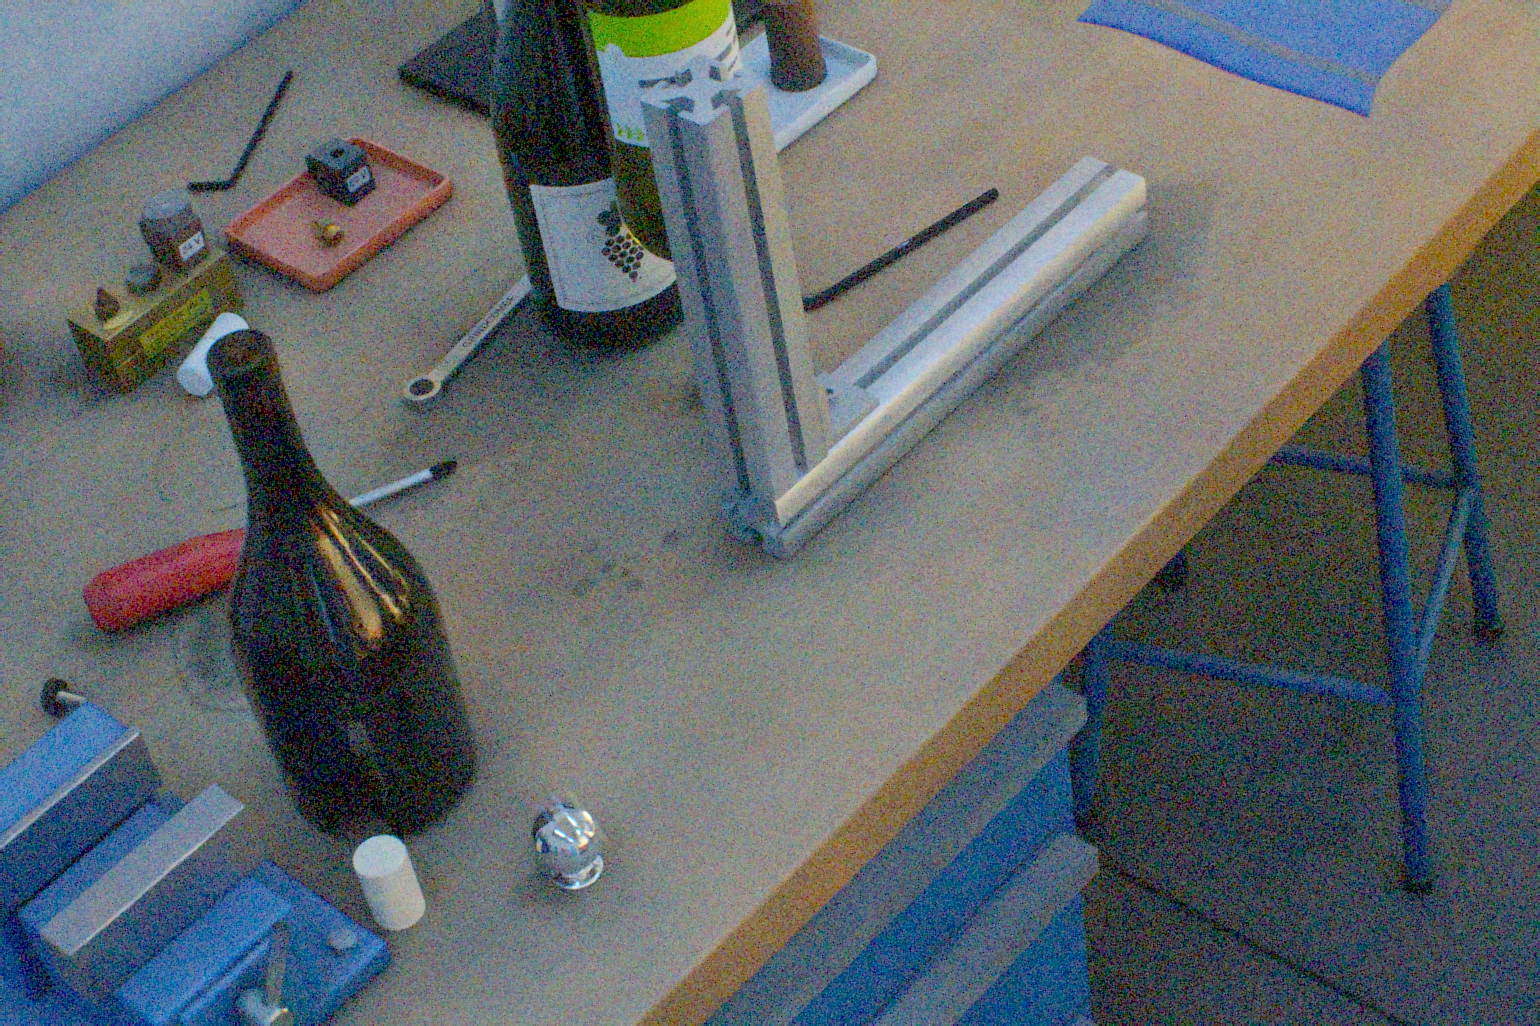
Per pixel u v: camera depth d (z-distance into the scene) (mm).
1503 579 2513
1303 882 2295
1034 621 1306
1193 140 1562
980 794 1524
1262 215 1504
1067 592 1316
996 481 1379
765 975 1454
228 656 1365
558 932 1209
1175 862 2332
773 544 1357
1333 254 1471
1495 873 2270
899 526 1366
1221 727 2434
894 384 1382
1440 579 2242
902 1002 1593
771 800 1248
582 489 1418
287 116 1712
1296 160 1535
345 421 1485
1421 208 1490
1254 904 2287
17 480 1490
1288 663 2478
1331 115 1562
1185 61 1619
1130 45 1639
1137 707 2466
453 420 1473
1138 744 2434
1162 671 2493
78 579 1424
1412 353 2756
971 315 1412
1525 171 1537
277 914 1139
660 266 1465
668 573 1364
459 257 1577
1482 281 2822
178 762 1317
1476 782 2344
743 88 1199
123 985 1121
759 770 1262
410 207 1596
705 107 1193
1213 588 2559
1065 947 1738
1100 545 1336
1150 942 2274
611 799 1262
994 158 1574
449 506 1423
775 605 1338
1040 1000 1741
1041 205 1471
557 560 1382
